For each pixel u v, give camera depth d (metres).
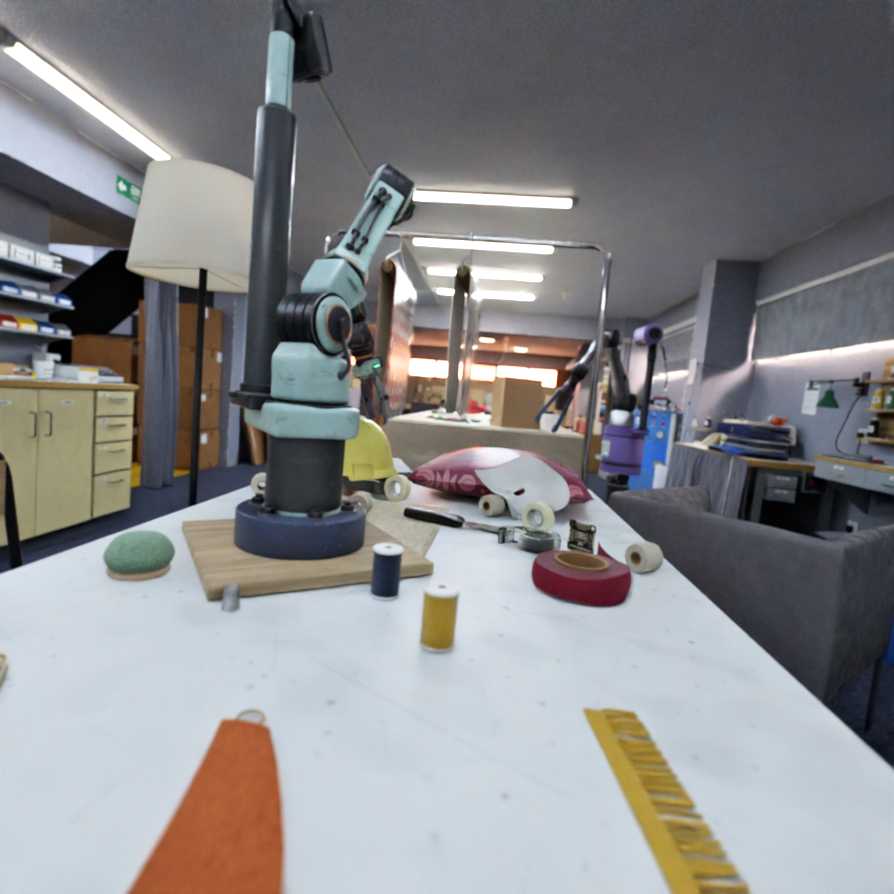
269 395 0.673
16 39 2.189
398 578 0.581
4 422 2.497
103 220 3.632
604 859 0.269
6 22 2.096
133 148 3.191
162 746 0.323
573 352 12.839
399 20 1.884
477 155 2.876
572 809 0.301
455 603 0.471
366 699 0.390
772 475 3.146
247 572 0.576
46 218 3.336
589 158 2.795
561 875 0.258
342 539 0.655
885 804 0.328
